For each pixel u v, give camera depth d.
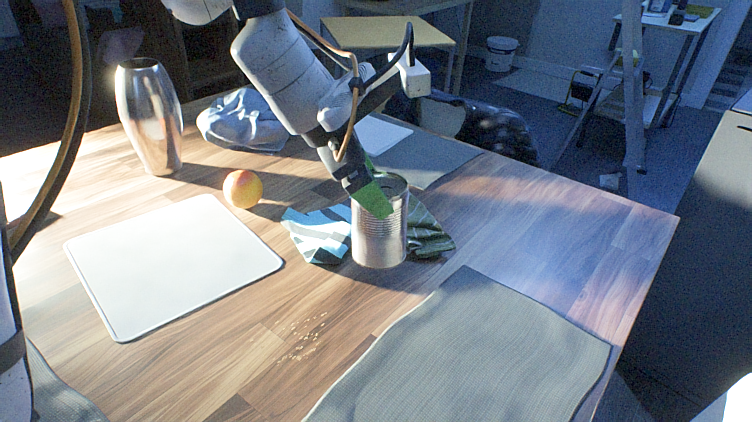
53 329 0.719
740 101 1.174
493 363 0.699
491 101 3.699
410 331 0.742
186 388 0.645
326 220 0.936
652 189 2.665
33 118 3.078
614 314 0.796
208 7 0.423
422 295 0.813
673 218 1.047
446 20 4.682
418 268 0.871
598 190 1.134
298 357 0.694
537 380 0.678
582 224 1.012
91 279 0.809
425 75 0.480
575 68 4.167
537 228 0.993
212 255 0.874
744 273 1.261
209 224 0.953
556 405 0.645
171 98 1.019
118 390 0.639
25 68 3.844
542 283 0.852
